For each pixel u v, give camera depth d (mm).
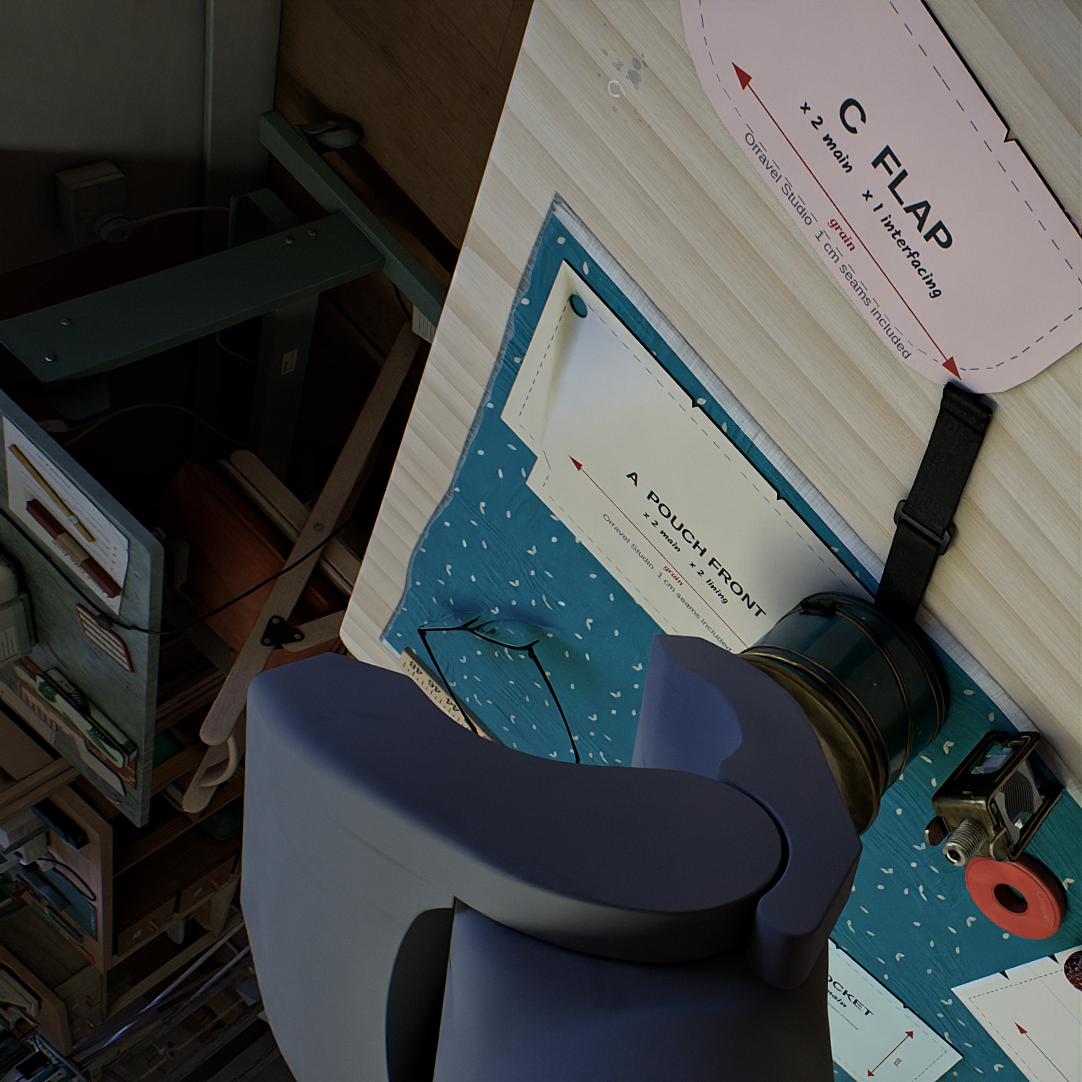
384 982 217
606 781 222
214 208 2257
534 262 590
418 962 221
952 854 543
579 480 672
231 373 2462
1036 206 416
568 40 498
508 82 1857
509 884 194
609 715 816
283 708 230
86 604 1974
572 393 629
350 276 2032
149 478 3011
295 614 2080
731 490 600
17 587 2062
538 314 611
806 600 583
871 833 712
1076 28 377
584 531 699
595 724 836
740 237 504
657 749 288
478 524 768
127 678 2097
